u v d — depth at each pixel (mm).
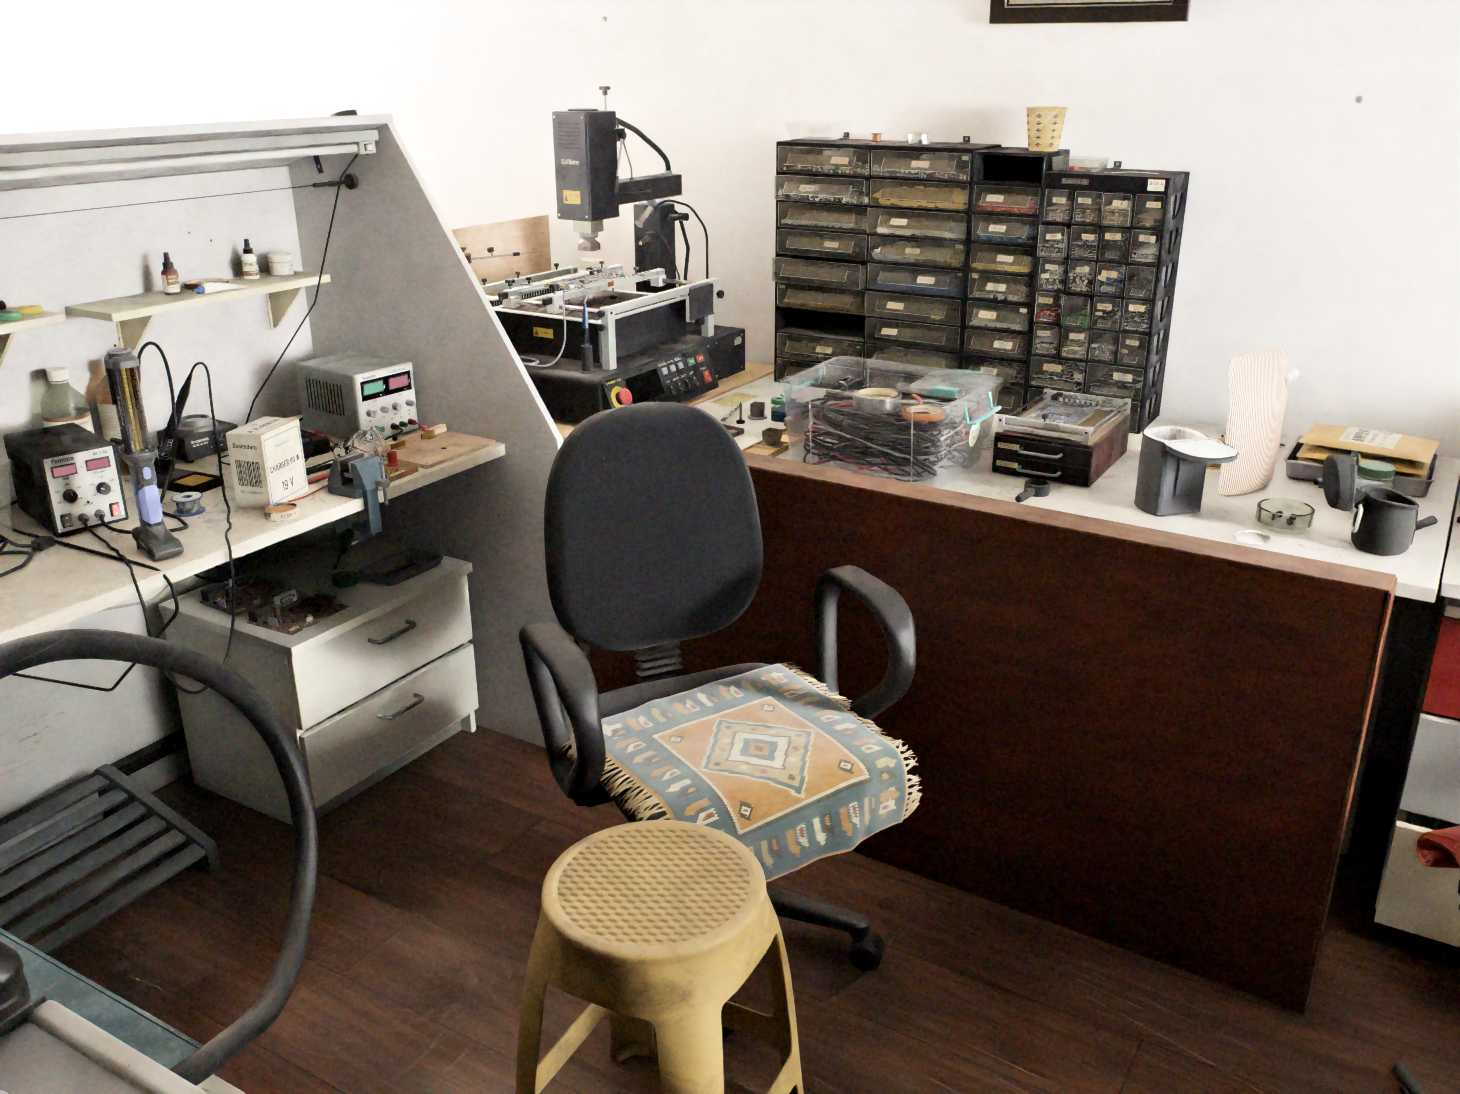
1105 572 2100
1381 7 2471
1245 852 2121
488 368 2691
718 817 1948
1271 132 2640
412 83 3789
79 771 2640
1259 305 2760
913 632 2109
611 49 3397
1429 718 2186
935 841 2472
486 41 3600
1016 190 2950
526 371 2660
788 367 3297
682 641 2672
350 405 2696
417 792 2805
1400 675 2856
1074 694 2203
